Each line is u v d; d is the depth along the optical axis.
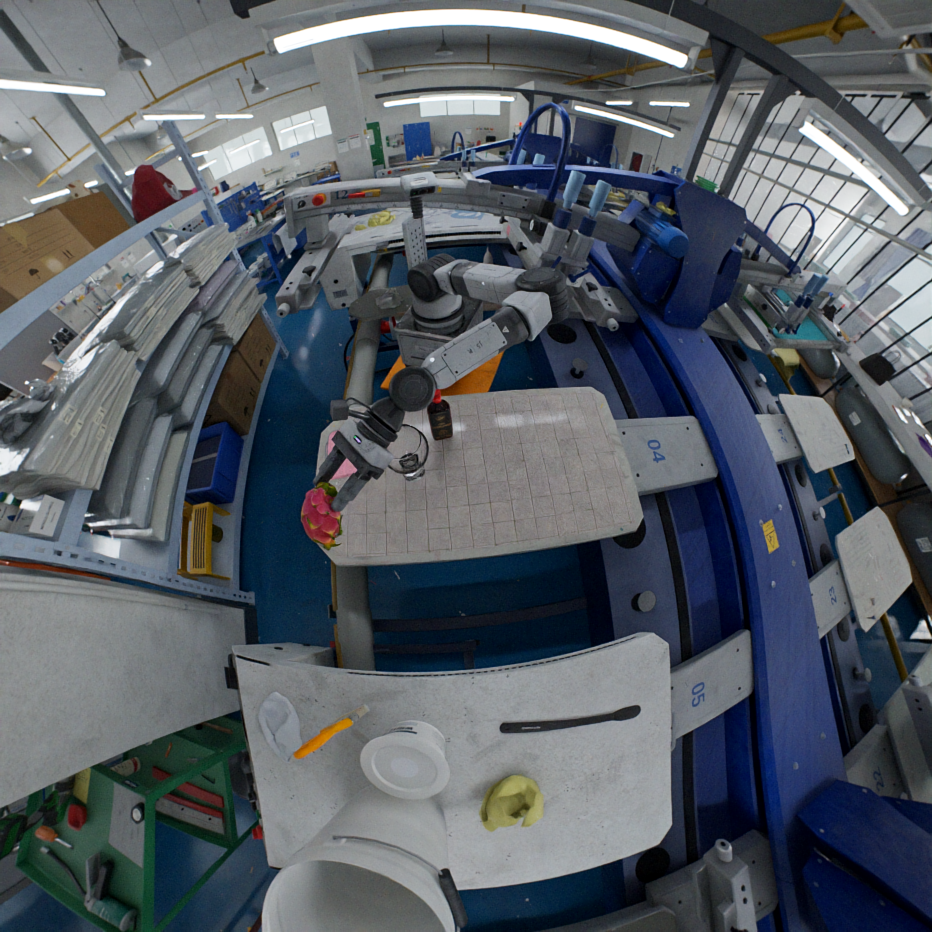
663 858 0.268
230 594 1.175
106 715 0.290
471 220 1.298
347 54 1.626
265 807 0.269
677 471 0.800
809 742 0.289
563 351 1.085
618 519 0.717
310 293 0.739
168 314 0.766
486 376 1.069
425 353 0.918
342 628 0.716
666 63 1.544
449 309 0.808
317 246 0.766
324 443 0.829
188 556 1.272
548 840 0.263
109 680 0.342
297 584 1.441
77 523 0.388
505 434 0.828
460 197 0.705
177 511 0.916
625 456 0.795
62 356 0.917
